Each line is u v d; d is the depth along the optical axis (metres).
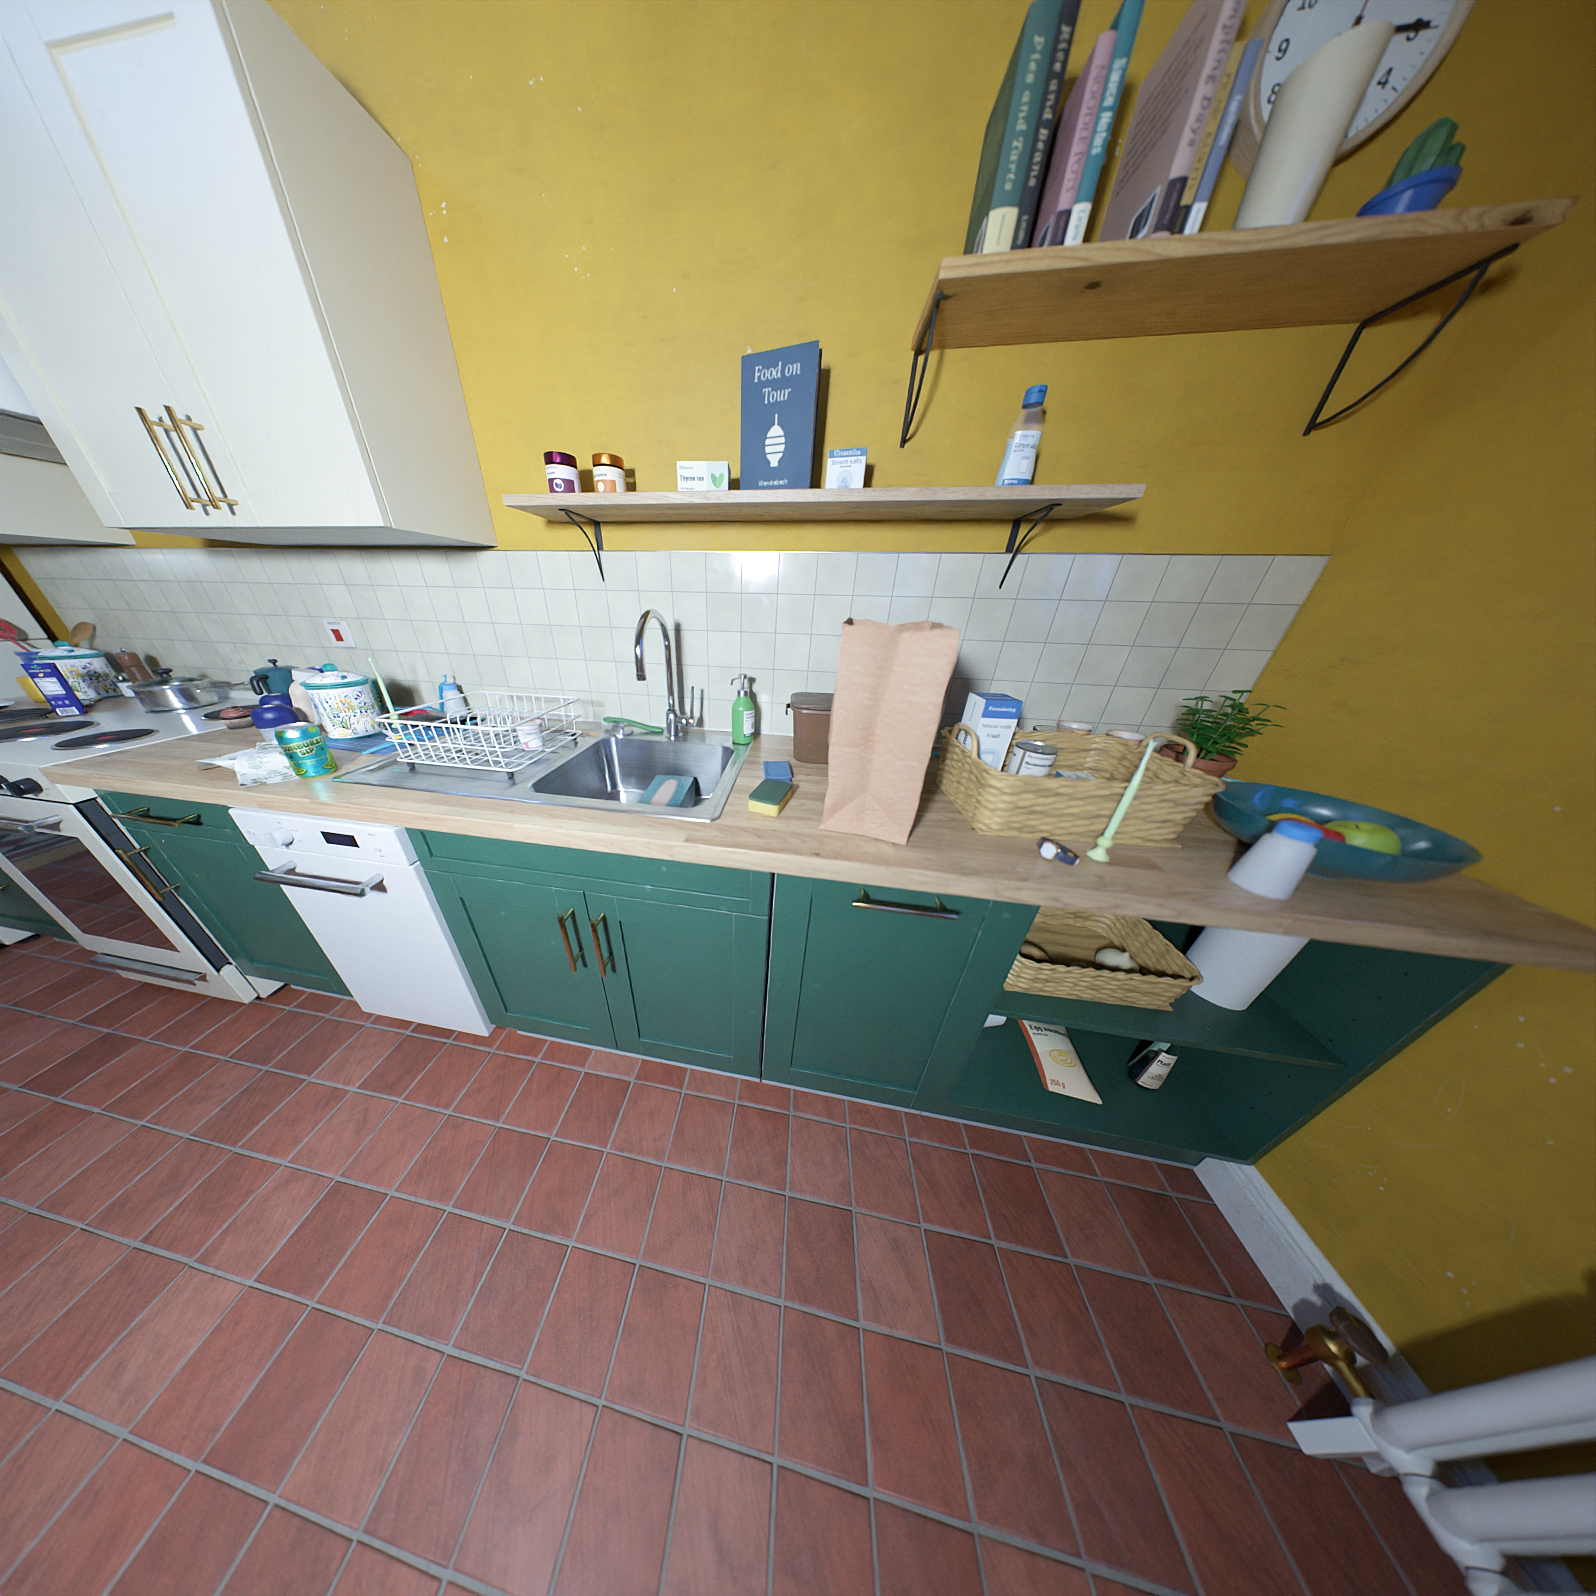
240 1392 0.660
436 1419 0.643
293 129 0.616
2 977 1.345
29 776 0.882
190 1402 0.651
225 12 0.543
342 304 0.696
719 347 0.829
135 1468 0.602
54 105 0.600
